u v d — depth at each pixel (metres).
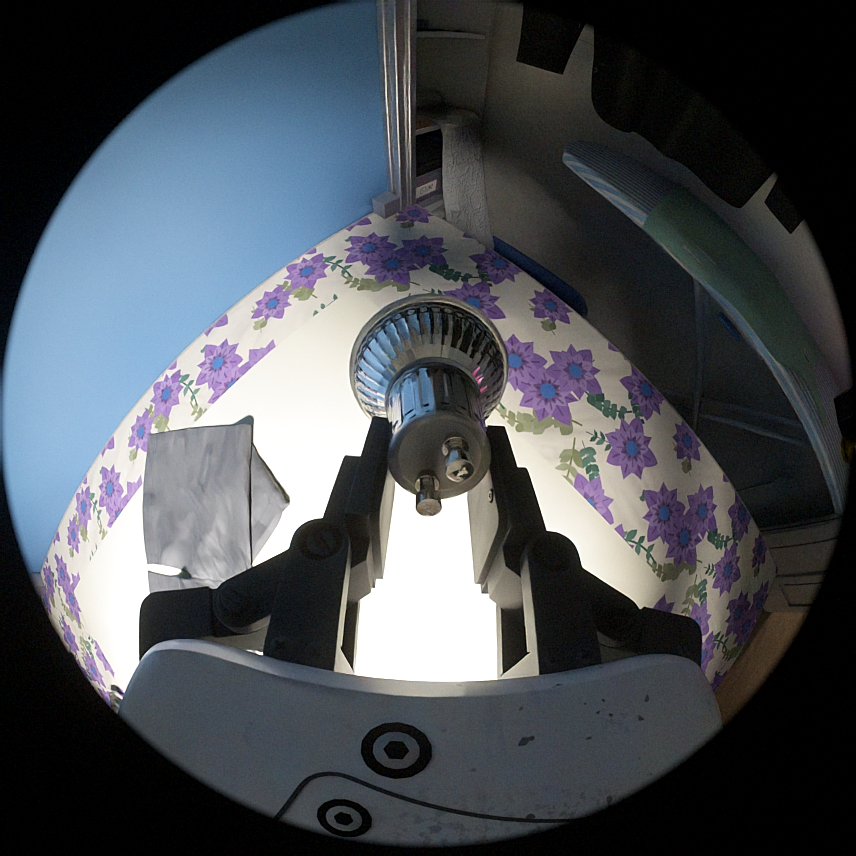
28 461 0.207
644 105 0.283
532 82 0.521
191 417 0.394
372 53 0.227
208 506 0.343
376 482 0.072
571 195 0.800
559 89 0.495
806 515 0.588
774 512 0.777
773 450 0.693
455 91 0.672
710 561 0.333
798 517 0.638
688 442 0.396
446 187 0.895
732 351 0.691
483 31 0.395
